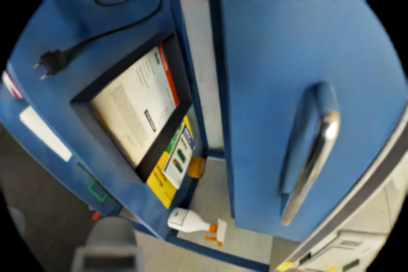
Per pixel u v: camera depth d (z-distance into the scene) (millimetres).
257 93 110
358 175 128
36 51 224
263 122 124
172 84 589
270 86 104
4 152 479
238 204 226
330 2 66
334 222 190
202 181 1011
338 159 124
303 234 234
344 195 150
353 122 101
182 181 782
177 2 513
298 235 241
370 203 348
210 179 1013
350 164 123
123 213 938
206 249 647
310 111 106
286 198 170
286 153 137
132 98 426
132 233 82
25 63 212
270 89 105
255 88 108
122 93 394
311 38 79
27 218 559
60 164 572
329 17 70
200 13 556
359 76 82
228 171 211
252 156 152
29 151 472
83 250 63
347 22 69
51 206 657
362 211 341
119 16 357
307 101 102
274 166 152
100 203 756
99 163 366
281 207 167
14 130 424
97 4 302
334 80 89
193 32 607
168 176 621
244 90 111
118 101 386
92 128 318
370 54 73
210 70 691
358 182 138
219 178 1009
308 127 114
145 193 535
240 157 159
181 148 693
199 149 934
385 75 76
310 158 91
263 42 88
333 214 180
